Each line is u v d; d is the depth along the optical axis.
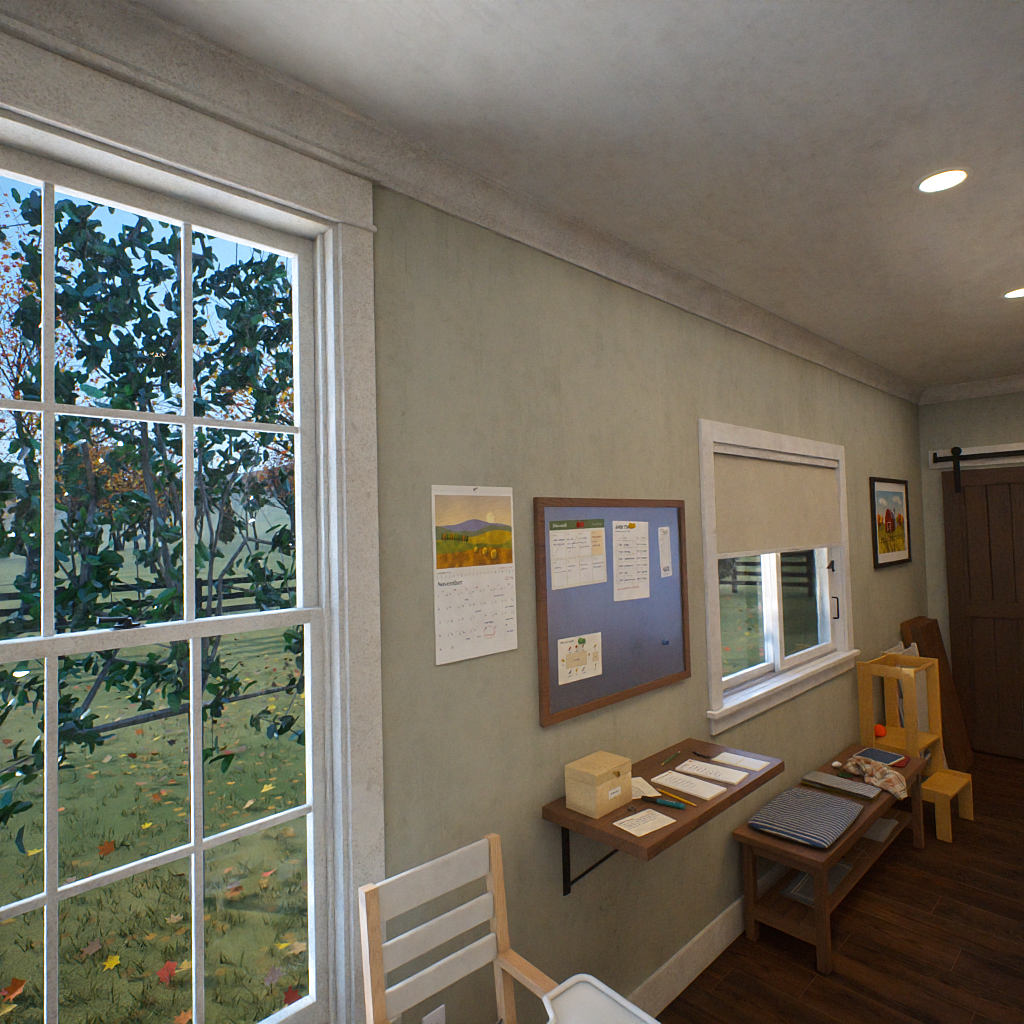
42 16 1.143
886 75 1.449
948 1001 2.322
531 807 1.928
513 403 1.956
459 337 1.818
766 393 3.193
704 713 2.642
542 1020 1.918
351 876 1.492
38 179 1.229
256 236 1.519
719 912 2.650
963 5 1.256
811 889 2.755
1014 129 1.666
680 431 2.615
